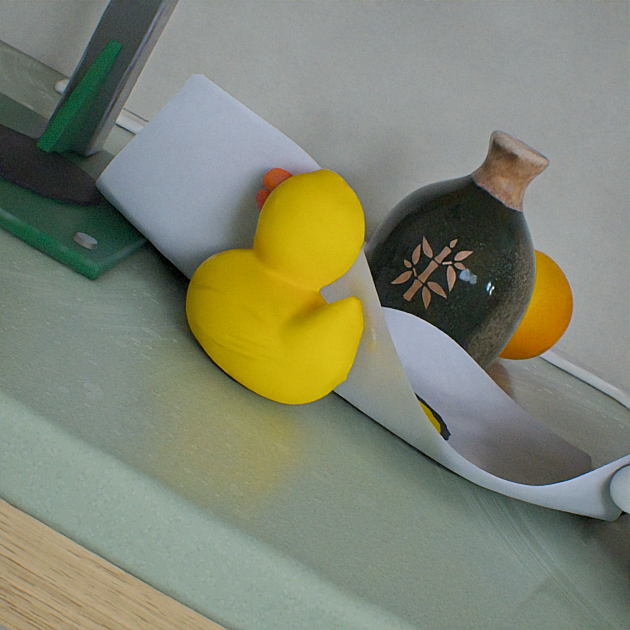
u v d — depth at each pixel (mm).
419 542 589
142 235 753
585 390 983
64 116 802
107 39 822
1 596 589
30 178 732
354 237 645
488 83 1027
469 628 536
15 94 931
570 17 1011
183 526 512
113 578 581
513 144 818
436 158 1040
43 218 695
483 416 793
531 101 1025
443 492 658
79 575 582
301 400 638
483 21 1020
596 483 660
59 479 515
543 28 1015
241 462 572
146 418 564
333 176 650
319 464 613
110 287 683
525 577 612
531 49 1019
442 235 809
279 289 641
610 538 718
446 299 807
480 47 1023
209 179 698
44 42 1062
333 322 619
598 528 723
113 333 630
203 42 1047
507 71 1023
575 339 1050
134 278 713
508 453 757
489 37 1021
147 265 743
